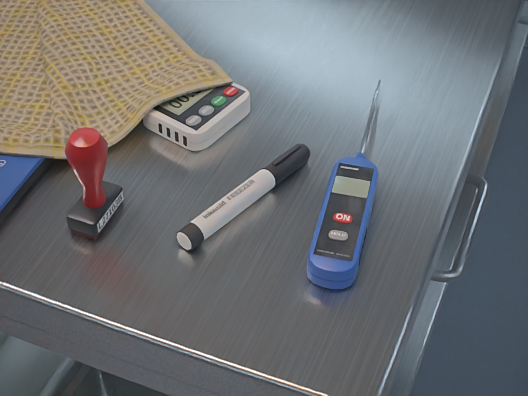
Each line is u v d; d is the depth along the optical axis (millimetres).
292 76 835
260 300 645
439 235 694
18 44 867
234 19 903
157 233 691
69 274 661
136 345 630
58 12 885
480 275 1836
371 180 705
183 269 666
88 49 847
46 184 729
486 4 932
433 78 836
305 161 740
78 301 643
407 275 663
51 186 727
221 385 621
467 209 1658
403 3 929
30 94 809
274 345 617
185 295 648
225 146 764
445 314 1764
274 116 793
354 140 771
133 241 685
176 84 782
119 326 628
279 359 609
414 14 914
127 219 702
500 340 1717
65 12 888
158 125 763
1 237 686
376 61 854
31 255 674
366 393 589
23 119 782
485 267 1852
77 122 772
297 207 713
